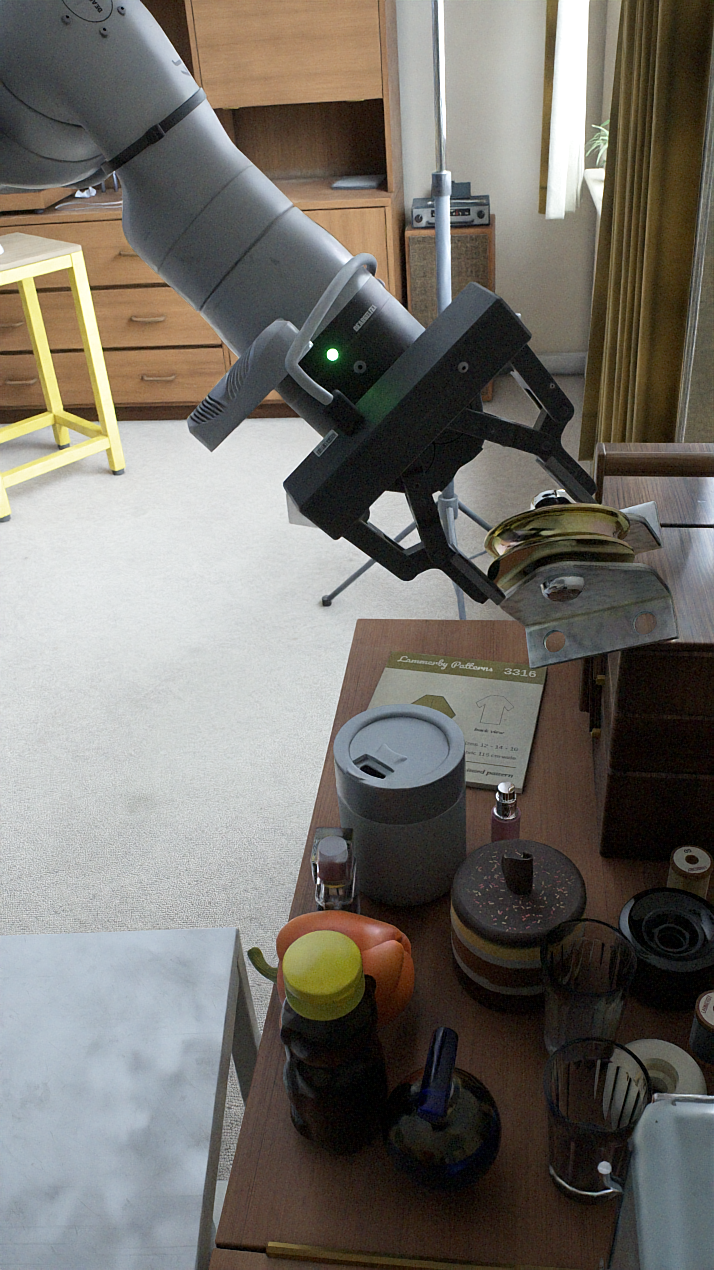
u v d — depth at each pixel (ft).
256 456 10.823
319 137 11.122
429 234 10.758
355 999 1.634
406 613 8.012
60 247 9.335
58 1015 2.624
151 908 5.612
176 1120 2.358
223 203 1.466
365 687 3.061
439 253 6.166
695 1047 1.936
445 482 1.692
